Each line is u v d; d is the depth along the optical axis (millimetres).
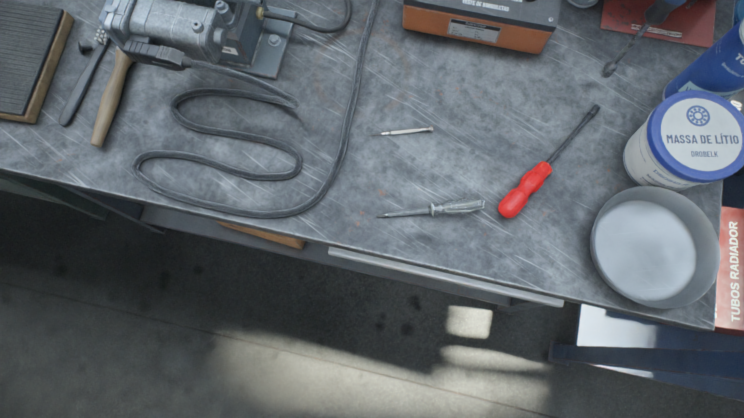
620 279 621
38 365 1475
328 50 713
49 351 1485
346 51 712
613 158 665
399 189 658
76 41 722
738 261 1215
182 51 588
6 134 686
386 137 677
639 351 982
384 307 1503
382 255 640
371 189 659
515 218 646
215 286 1527
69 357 1480
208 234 1391
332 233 644
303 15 728
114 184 666
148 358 1475
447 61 706
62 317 1510
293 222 649
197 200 649
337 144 676
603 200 650
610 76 696
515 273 628
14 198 1608
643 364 958
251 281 1529
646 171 614
